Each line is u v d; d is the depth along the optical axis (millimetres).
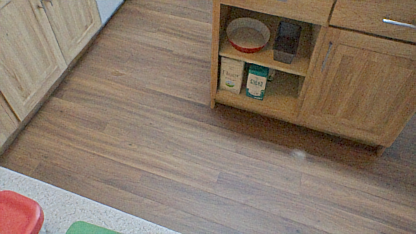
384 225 1459
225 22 1693
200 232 1413
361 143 1751
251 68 1619
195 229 1421
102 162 1625
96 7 2049
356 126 1566
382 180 1608
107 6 2193
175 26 2391
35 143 1686
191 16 2480
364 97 1423
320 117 1601
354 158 1687
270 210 1488
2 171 541
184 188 1547
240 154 1682
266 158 1671
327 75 1415
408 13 1117
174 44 2252
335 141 1754
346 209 1502
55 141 1698
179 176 1588
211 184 1565
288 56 1481
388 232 1439
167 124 1794
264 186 1567
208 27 2394
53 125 1765
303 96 1561
